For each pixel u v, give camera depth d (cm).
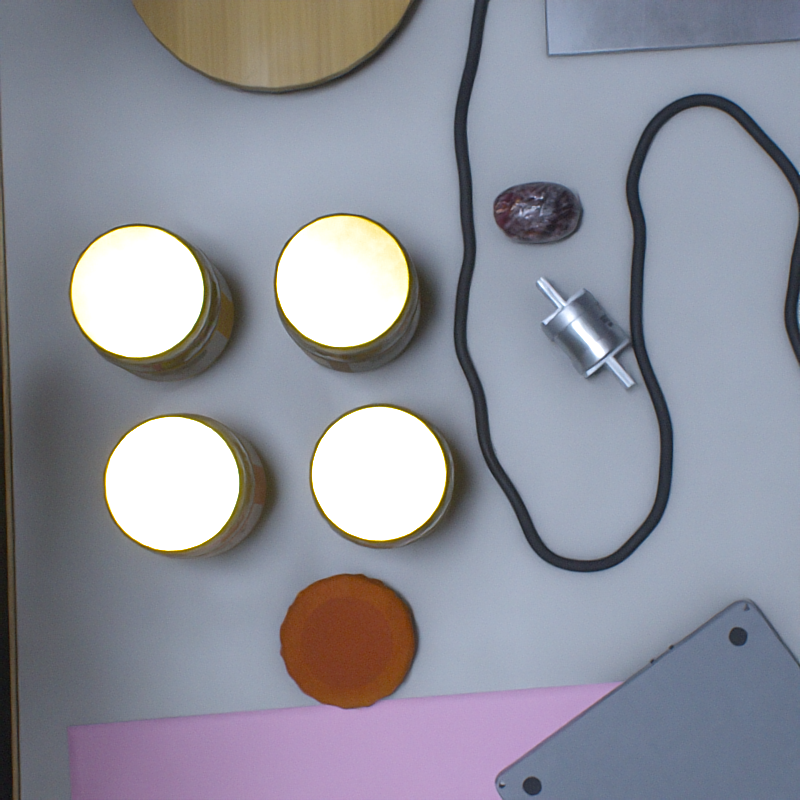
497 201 79.6
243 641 80.1
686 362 80.4
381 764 79.4
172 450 72.3
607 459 80.2
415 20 82.2
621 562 79.8
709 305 80.6
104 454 81.0
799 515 79.7
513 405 80.6
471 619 79.8
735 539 79.7
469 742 79.3
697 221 81.0
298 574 80.3
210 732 79.8
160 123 82.2
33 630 80.5
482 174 81.5
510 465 80.3
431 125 81.8
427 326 81.0
